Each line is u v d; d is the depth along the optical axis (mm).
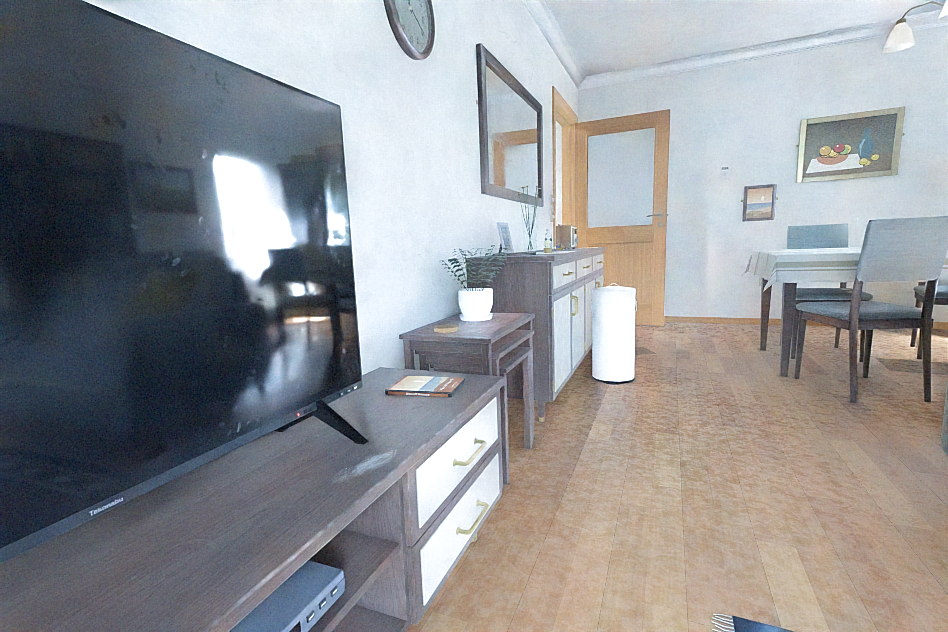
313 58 1330
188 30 994
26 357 543
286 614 707
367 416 1106
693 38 4005
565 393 2758
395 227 1739
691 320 4849
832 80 4133
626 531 1446
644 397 2641
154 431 675
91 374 601
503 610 1156
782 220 4424
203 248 736
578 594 1199
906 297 4174
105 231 612
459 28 2211
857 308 2421
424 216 1941
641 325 4804
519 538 1429
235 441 800
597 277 3501
